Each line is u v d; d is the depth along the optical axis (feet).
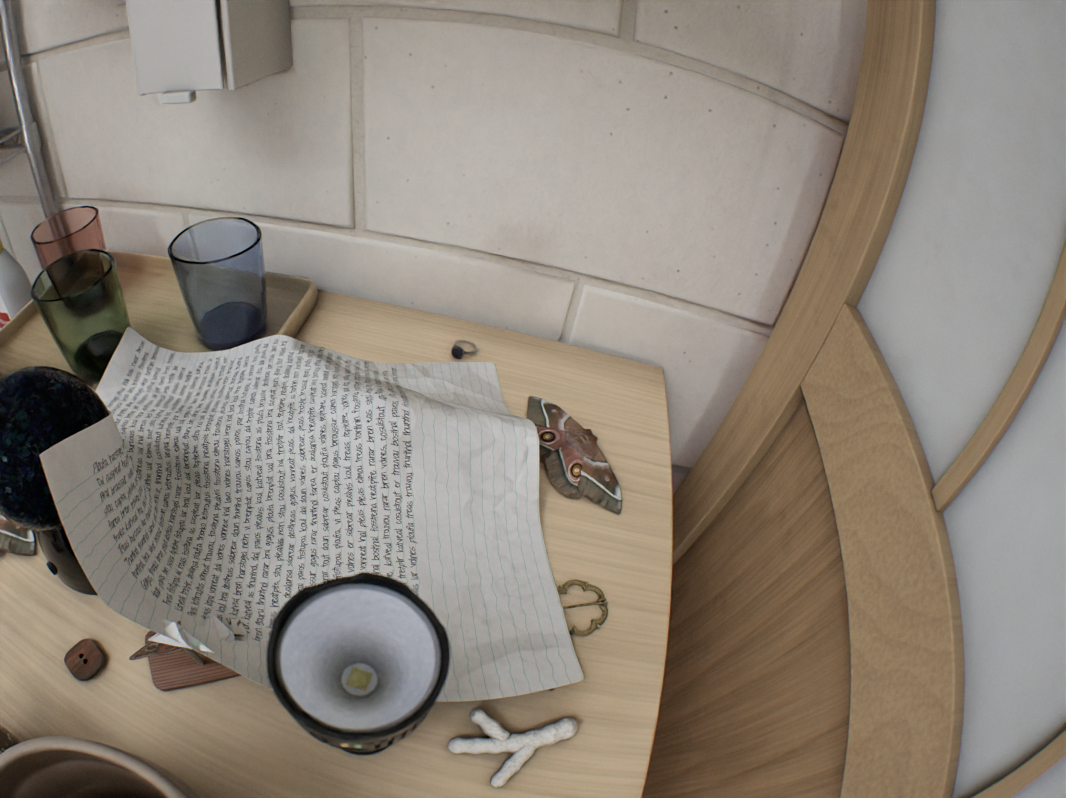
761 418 1.008
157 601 0.773
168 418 1.176
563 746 0.679
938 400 0.398
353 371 1.258
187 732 0.712
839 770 0.305
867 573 0.458
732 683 0.769
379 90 1.207
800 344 0.866
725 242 1.097
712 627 0.978
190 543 0.999
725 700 0.762
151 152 1.572
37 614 0.848
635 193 1.132
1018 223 0.181
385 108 1.236
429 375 1.352
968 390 0.322
